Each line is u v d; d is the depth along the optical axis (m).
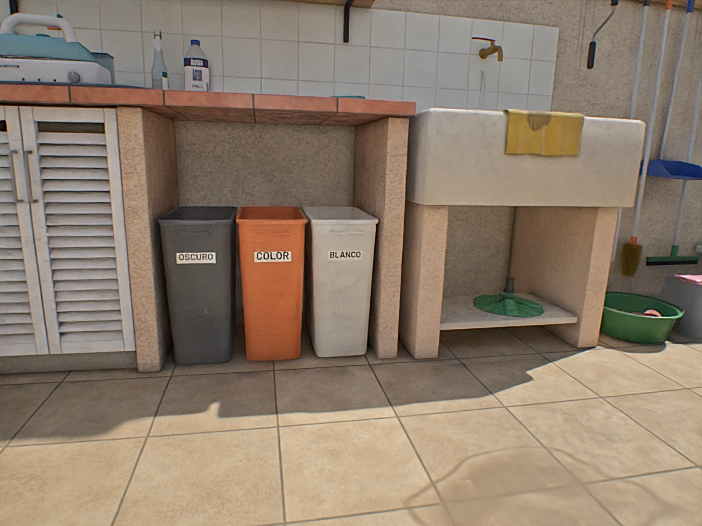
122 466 1.008
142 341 1.428
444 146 1.398
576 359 1.630
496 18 1.930
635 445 1.127
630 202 1.568
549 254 1.889
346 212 1.897
